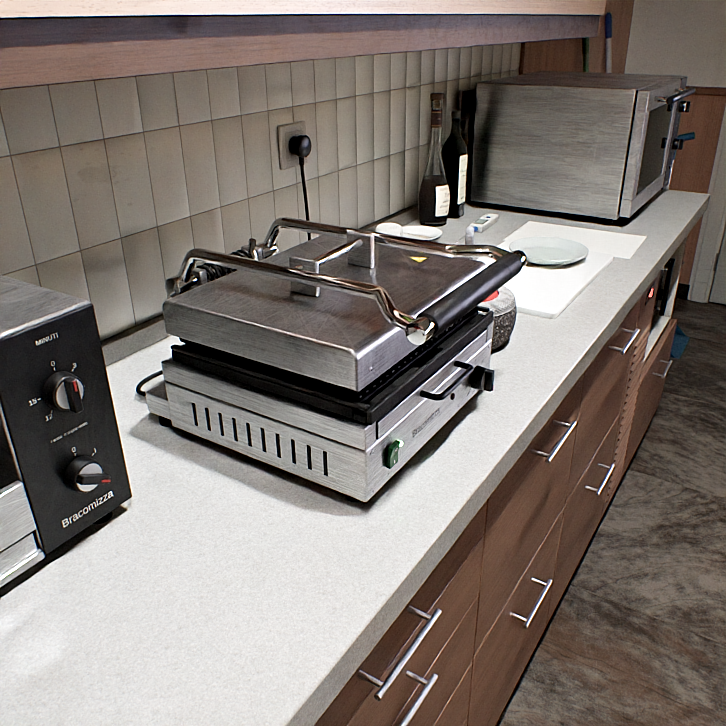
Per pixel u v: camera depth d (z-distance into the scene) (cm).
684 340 310.2
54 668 57.6
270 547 70.8
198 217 119.7
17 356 59.7
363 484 73.1
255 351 74.8
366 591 65.2
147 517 75.3
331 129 145.3
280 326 72.7
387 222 171.9
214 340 77.8
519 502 105.8
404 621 75.4
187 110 111.5
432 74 175.8
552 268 144.1
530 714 144.7
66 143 95.4
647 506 205.9
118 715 53.6
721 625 165.0
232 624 61.8
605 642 161.2
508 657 126.7
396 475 81.7
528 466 105.3
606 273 144.5
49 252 96.6
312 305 77.8
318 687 56.3
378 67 154.6
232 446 83.1
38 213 93.8
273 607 63.5
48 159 93.2
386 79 158.5
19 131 88.8
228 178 123.1
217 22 82.1
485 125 183.5
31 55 64.1
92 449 69.2
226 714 53.6
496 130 182.4
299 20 94.2
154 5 72.6
